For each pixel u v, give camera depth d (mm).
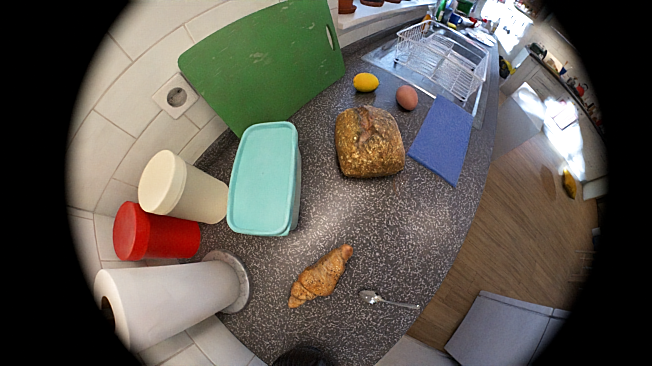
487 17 1350
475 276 982
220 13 162
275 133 278
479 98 458
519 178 1305
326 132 385
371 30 516
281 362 148
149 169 175
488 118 425
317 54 356
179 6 104
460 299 923
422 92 448
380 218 314
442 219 310
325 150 368
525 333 334
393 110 414
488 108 445
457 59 572
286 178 247
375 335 227
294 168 245
